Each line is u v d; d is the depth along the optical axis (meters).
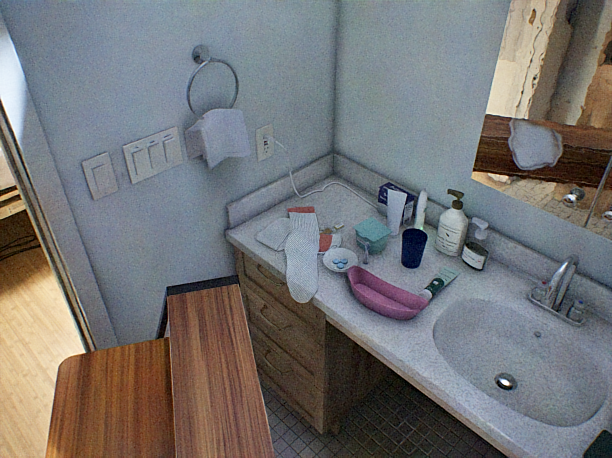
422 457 2.001
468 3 1.347
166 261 1.625
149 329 1.707
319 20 1.629
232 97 1.520
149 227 1.518
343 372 1.840
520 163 1.287
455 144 1.566
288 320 1.751
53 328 2.499
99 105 1.247
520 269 1.504
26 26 1.064
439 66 1.489
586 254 1.417
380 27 1.578
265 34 1.503
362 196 1.897
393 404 2.180
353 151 1.902
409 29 1.508
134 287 1.580
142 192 1.446
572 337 1.386
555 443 1.152
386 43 1.587
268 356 2.027
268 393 2.220
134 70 1.270
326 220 1.784
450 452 2.017
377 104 1.720
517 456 1.210
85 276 1.418
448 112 1.535
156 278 1.627
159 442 1.180
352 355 1.830
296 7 1.540
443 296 1.502
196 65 1.387
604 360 1.328
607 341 1.376
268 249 1.663
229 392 1.108
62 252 1.336
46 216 1.263
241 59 1.482
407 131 1.678
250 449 1.009
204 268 1.763
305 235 1.703
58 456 1.155
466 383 1.272
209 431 1.038
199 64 1.392
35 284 2.732
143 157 1.381
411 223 1.772
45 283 2.738
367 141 1.828
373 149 1.824
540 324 1.427
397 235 1.721
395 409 2.162
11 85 1.079
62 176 1.261
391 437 2.065
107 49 1.201
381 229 1.637
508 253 1.578
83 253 1.381
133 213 1.456
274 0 1.473
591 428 1.181
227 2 1.368
